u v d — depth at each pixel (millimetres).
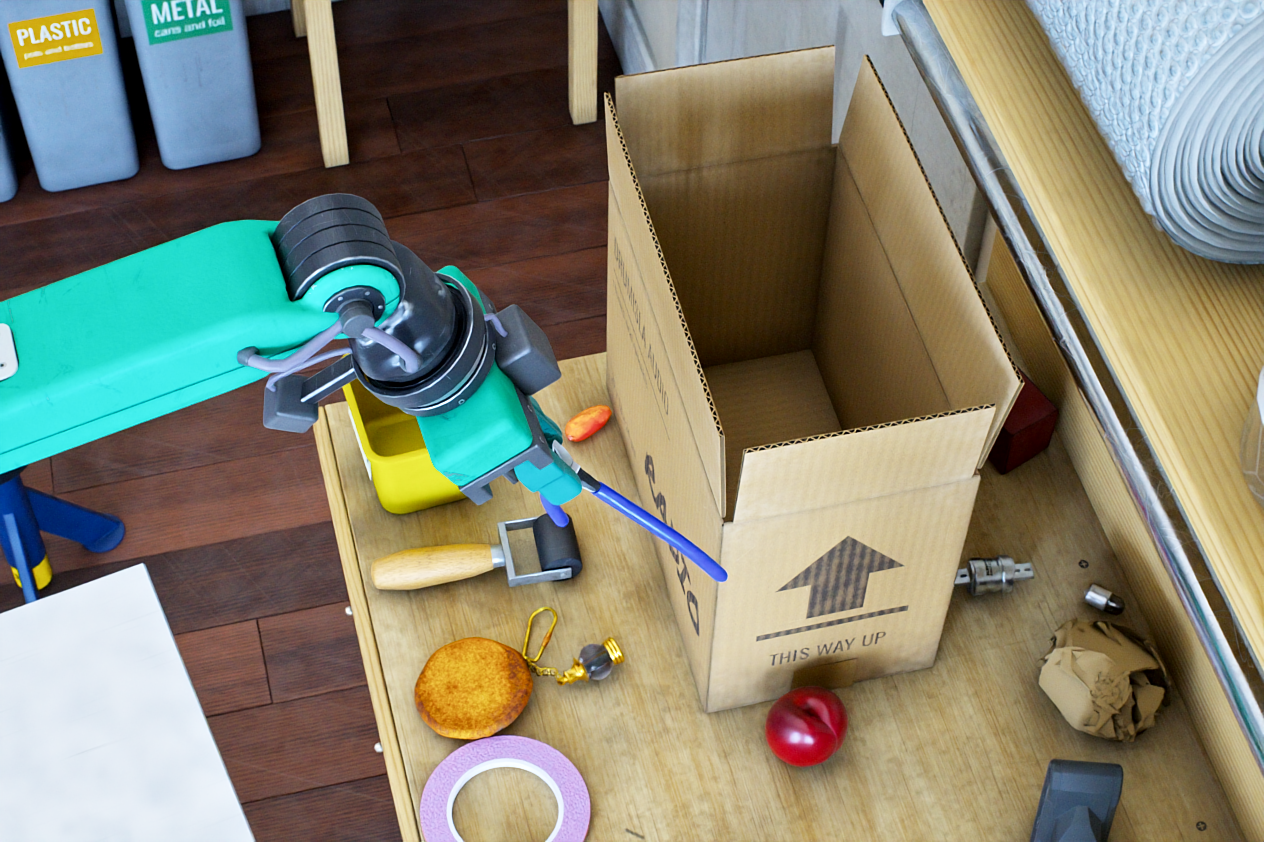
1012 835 1484
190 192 3107
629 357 1586
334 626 2646
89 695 1569
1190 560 1120
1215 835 1484
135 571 1639
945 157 1958
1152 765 1519
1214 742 1507
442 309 1015
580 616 1594
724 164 1556
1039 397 1664
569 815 1483
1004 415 1339
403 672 1561
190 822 1505
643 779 1509
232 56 2986
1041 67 1184
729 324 1703
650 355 1501
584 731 1533
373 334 971
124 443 2818
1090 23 1019
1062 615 1599
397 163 3147
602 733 1532
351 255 958
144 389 958
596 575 1617
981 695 1555
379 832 2470
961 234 1901
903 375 1503
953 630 1590
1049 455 1694
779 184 1587
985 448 1365
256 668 2606
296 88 3246
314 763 2525
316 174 3132
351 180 3125
